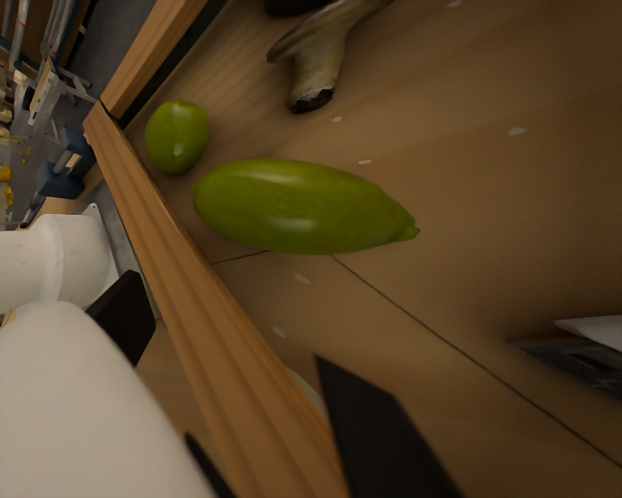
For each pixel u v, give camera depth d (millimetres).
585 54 91
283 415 76
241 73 155
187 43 187
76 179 306
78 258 177
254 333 89
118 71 201
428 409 93
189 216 161
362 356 100
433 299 93
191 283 101
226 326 88
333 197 75
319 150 116
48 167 276
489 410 88
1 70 7439
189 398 144
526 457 86
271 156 129
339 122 114
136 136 235
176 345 103
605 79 89
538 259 86
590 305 83
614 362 78
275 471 78
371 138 107
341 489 70
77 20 2184
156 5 172
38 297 174
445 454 92
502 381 87
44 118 1524
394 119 105
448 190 95
